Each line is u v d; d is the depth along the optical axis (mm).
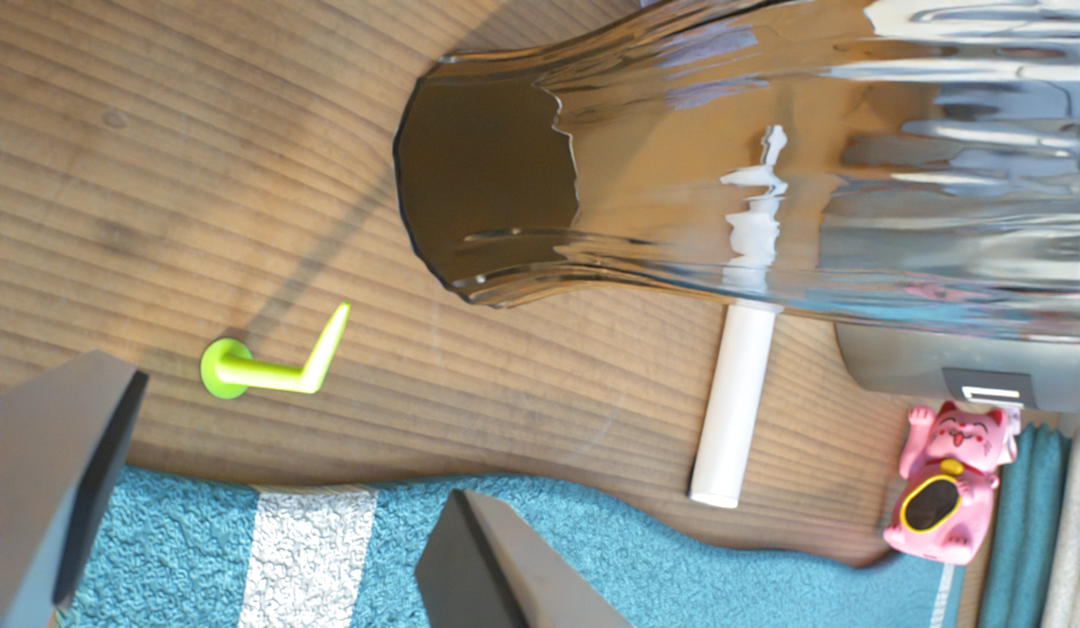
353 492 175
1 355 126
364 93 185
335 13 178
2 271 126
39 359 132
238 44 161
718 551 284
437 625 91
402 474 194
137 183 146
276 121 169
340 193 181
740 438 276
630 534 246
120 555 136
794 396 337
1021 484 624
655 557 256
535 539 96
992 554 637
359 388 186
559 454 234
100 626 132
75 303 137
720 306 294
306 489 171
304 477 175
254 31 164
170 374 152
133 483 139
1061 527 596
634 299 258
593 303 244
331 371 180
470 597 86
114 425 73
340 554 173
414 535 188
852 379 383
